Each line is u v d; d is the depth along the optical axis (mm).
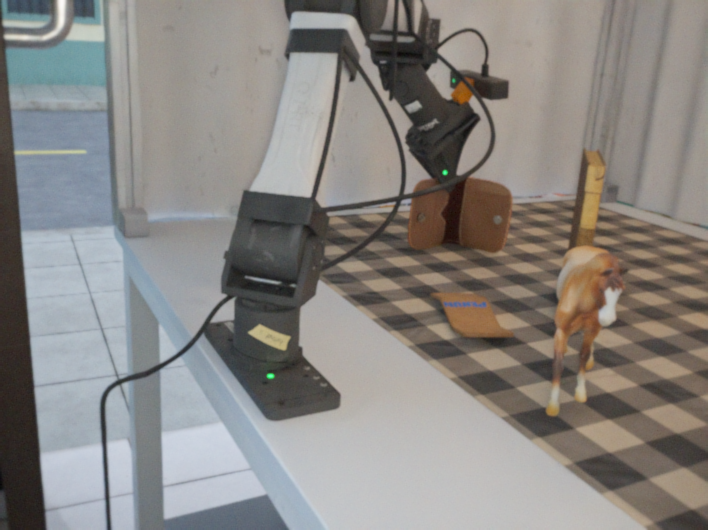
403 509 505
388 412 633
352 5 688
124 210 1094
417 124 1044
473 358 747
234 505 1391
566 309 626
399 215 1312
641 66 1471
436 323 832
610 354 777
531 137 1500
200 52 1140
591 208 817
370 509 503
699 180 1371
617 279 566
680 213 1403
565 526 498
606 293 571
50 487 1788
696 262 1134
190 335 766
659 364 760
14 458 824
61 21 732
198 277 936
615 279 566
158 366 664
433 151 1032
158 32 1110
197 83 1154
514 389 686
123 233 1086
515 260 1087
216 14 1131
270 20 1183
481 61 1388
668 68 1400
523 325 842
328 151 709
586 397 679
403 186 714
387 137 1343
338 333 790
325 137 656
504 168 1511
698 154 1361
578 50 1495
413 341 780
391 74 829
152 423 1223
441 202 1107
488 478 547
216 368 694
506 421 628
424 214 1083
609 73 1473
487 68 1036
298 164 670
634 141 1505
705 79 1330
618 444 603
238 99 1183
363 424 611
